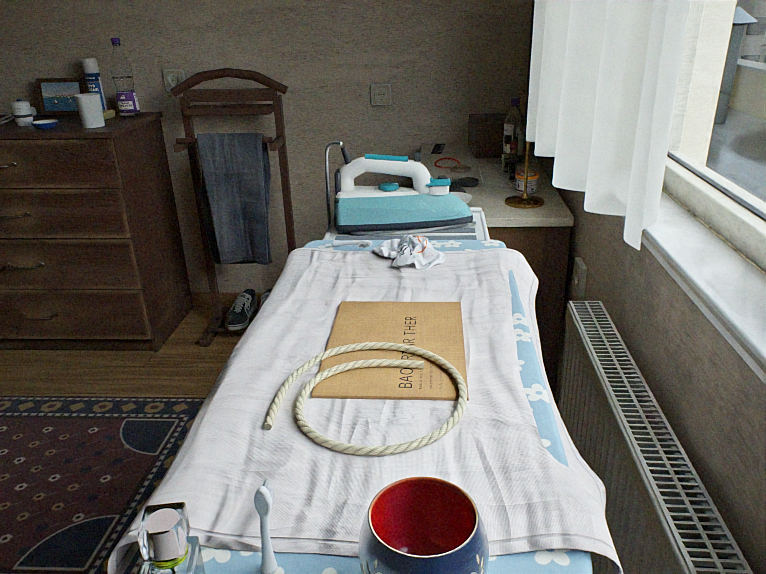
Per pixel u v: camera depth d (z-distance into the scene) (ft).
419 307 3.065
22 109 7.836
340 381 2.486
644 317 3.872
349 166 4.198
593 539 1.730
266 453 2.121
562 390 4.661
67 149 7.573
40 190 7.809
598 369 3.676
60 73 8.736
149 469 6.476
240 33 8.350
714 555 2.443
